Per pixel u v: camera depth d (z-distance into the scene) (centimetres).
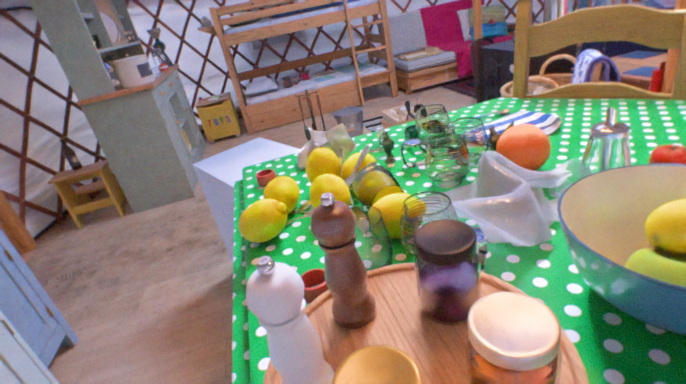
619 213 51.2
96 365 153.6
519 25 113.4
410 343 40.5
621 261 48.7
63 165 301.6
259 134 408.8
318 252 65.0
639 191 50.3
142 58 252.6
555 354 28.0
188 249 222.3
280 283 30.1
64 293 204.8
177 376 141.4
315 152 81.2
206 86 452.4
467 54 430.8
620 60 245.5
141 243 239.4
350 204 77.9
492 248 57.6
